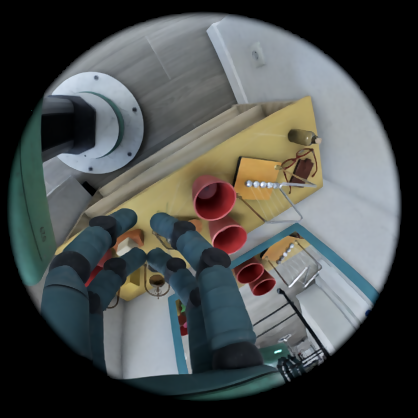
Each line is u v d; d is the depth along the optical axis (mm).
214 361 55
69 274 64
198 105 864
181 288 119
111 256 486
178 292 119
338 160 524
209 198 498
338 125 448
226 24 566
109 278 108
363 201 492
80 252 77
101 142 707
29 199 141
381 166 380
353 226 455
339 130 455
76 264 71
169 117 857
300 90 498
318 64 377
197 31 690
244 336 59
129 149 837
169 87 789
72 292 58
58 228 546
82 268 73
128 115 763
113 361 431
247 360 51
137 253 136
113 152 823
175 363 402
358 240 420
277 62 504
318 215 543
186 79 790
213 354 60
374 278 333
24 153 123
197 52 740
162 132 883
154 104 809
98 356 68
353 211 487
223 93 864
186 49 723
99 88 675
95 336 76
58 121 503
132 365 437
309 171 551
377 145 360
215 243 515
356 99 343
